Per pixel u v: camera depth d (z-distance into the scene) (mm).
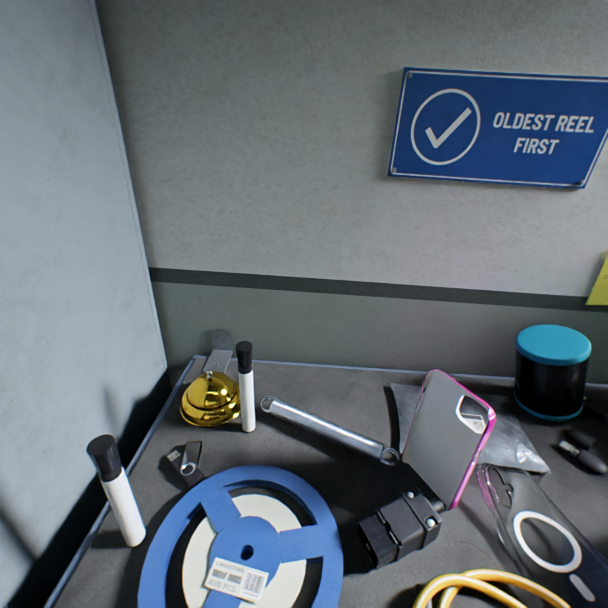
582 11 349
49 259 310
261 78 387
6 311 271
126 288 441
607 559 322
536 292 503
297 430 437
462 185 435
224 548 299
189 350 585
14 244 274
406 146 413
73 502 366
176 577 288
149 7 361
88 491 390
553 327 469
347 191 445
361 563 305
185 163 436
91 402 385
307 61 378
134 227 450
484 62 371
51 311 317
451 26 358
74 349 351
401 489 372
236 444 412
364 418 462
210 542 305
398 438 434
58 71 307
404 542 295
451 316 530
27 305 290
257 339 567
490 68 374
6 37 258
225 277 514
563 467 409
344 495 362
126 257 436
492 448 413
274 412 441
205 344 577
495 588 288
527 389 467
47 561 336
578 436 440
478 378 552
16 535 297
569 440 447
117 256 416
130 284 450
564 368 419
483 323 533
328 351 573
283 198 453
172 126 416
